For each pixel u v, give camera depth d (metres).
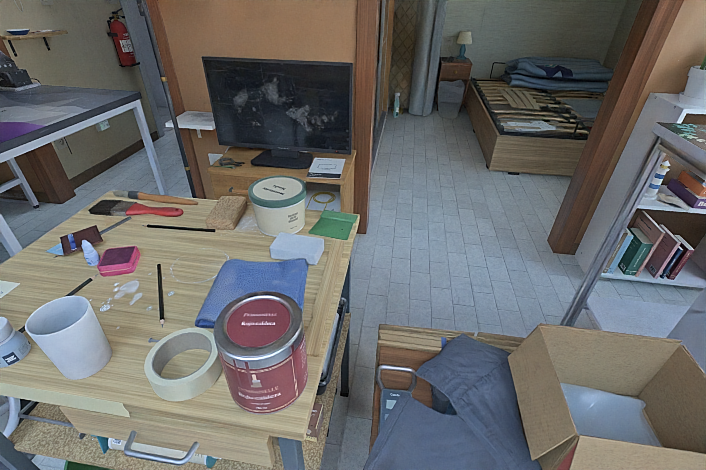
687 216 1.777
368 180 1.938
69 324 0.534
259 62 1.492
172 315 0.620
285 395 0.470
